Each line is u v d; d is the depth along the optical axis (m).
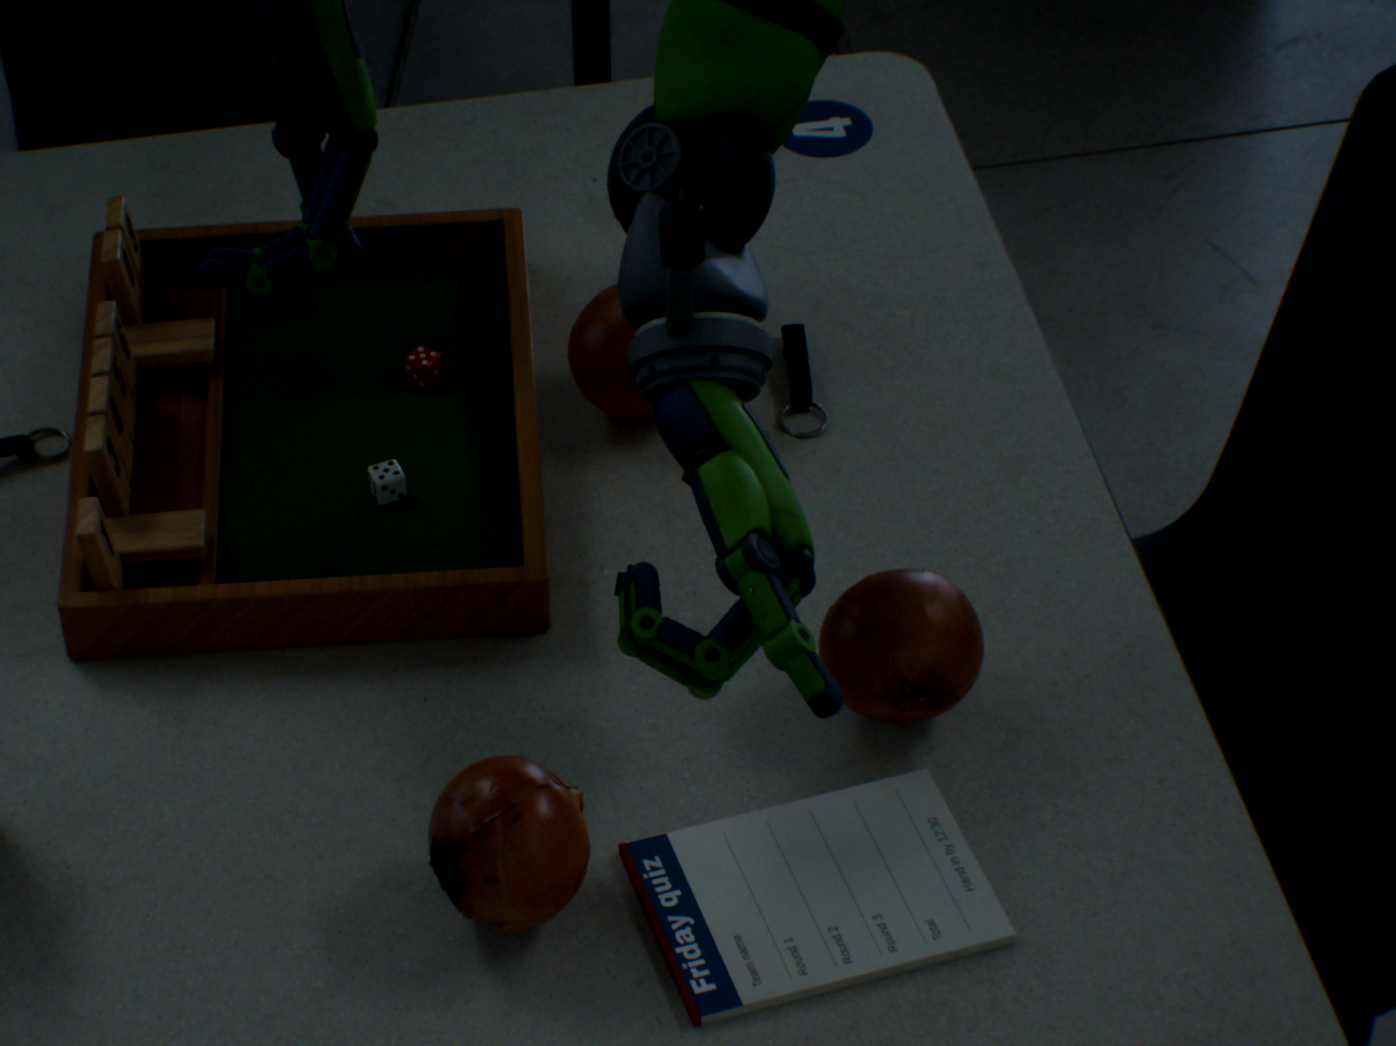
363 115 1.612
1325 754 1.814
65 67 2.244
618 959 1.374
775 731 1.472
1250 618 1.904
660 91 1.434
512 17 3.274
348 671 1.511
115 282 1.650
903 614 1.422
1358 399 1.792
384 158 1.818
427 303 1.703
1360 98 1.785
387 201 1.787
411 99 3.171
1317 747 1.822
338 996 1.364
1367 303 1.781
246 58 2.270
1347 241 1.802
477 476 1.598
